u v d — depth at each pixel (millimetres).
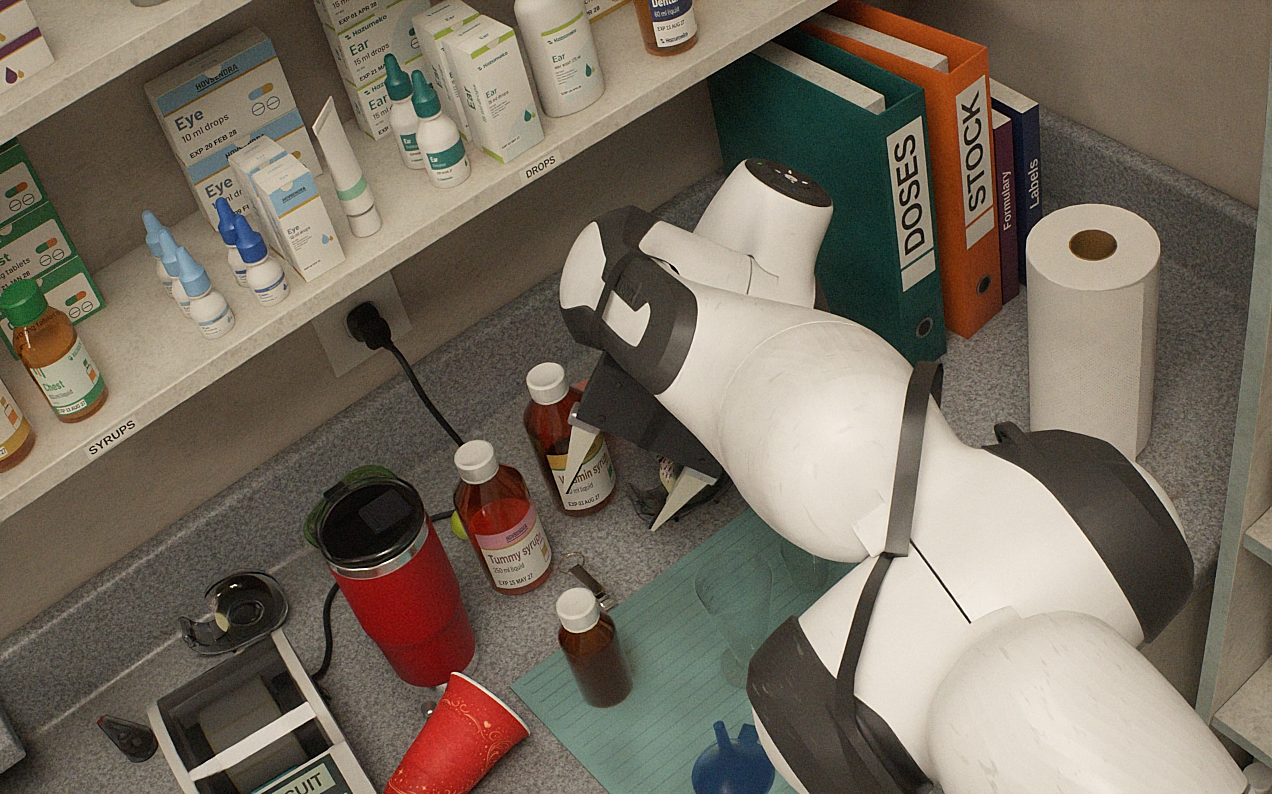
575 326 983
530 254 1422
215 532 1314
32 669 1252
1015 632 570
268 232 1071
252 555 1354
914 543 660
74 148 1078
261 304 1044
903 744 617
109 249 1139
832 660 643
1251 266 1342
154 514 1288
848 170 1267
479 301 1411
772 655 665
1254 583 1184
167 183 1144
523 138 1112
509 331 1423
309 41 1163
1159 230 1424
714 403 782
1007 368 1380
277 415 1324
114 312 1081
